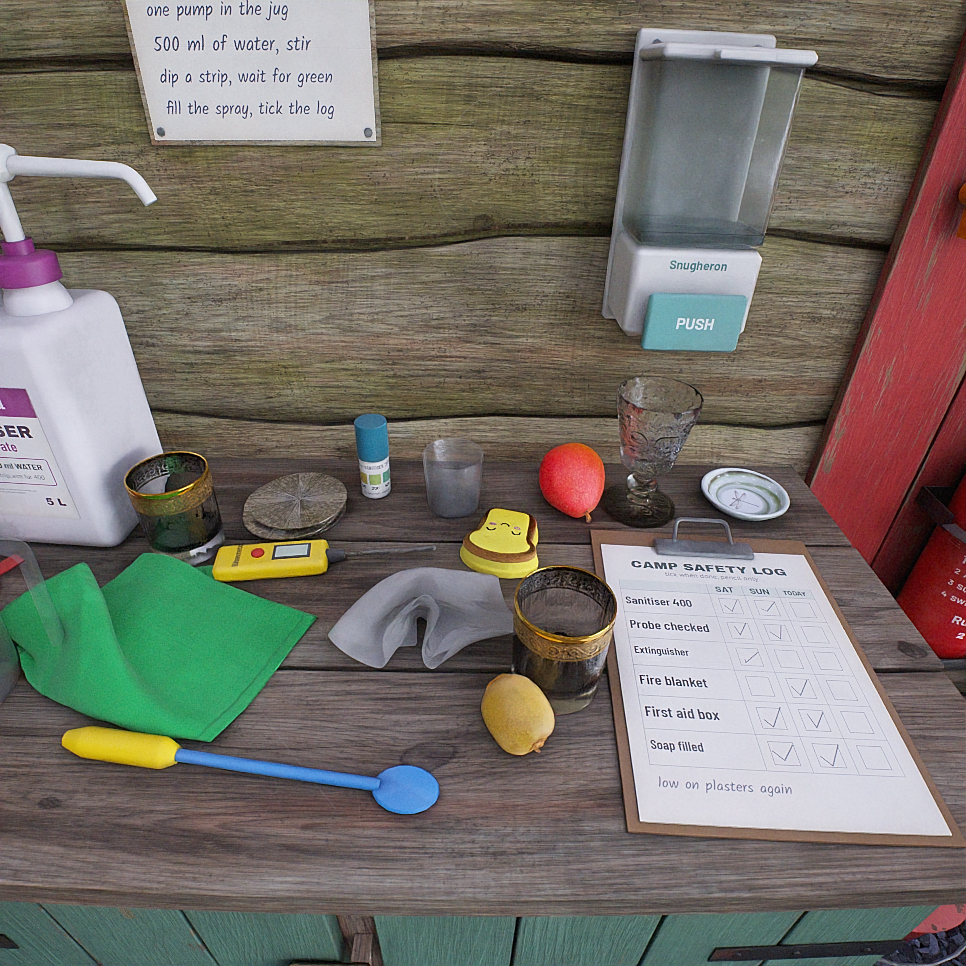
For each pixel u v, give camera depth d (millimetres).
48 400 512
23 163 458
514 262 645
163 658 494
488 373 711
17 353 487
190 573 571
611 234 641
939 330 660
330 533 647
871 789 418
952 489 779
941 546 753
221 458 764
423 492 713
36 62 555
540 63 550
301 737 450
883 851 388
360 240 632
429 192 601
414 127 569
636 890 369
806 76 566
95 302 555
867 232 623
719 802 410
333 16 512
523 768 435
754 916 438
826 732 455
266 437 763
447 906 369
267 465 753
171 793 412
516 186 599
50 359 499
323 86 542
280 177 591
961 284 631
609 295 633
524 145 577
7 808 397
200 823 396
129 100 554
